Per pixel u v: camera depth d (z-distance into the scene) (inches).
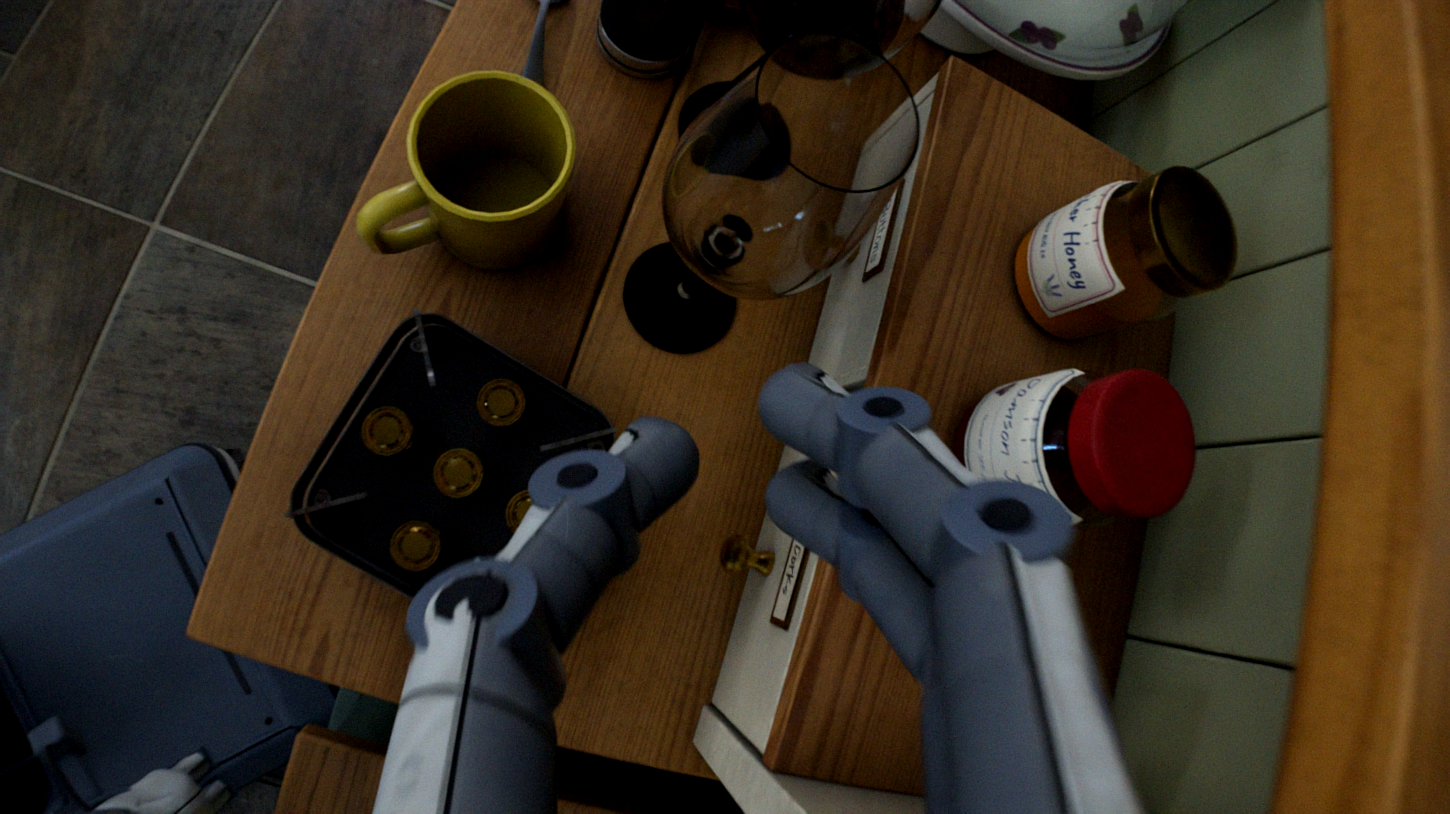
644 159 17.08
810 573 13.05
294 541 13.61
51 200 40.99
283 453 13.76
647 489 5.21
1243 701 11.23
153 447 41.53
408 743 3.05
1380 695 3.87
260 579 13.29
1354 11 5.50
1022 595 3.06
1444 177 4.64
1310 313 12.44
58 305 40.50
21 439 38.81
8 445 38.49
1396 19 5.06
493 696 3.30
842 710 12.11
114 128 42.83
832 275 17.85
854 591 5.22
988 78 15.09
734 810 22.59
